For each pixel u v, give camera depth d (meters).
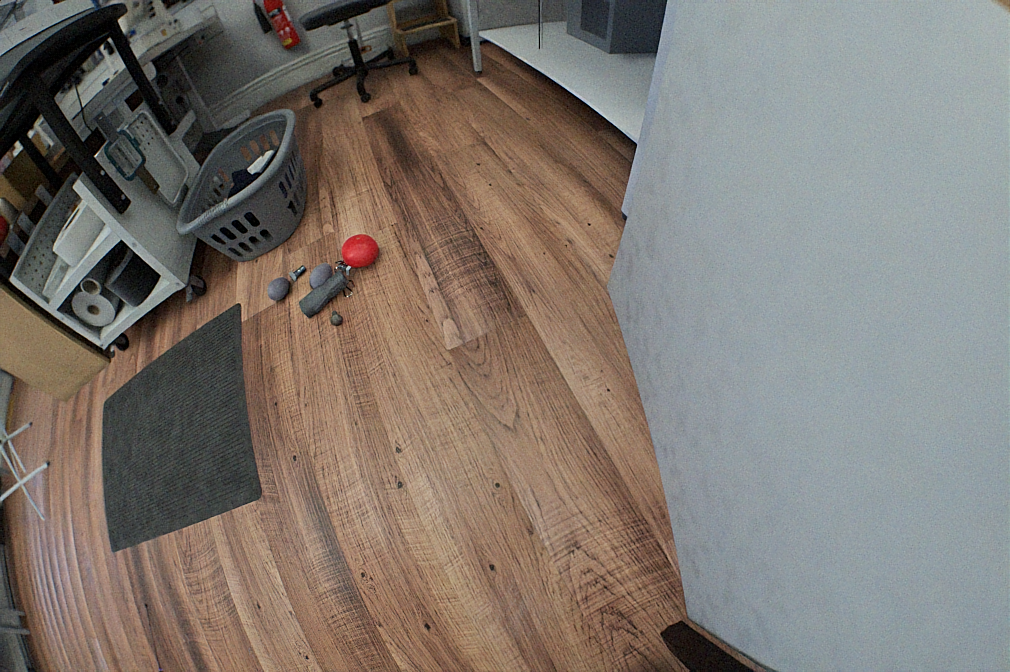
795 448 0.257
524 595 0.531
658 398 0.597
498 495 0.618
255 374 0.732
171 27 0.619
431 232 0.909
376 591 0.526
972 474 0.075
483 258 0.862
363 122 1.240
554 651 0.476
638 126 0.770
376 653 0.462
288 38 1.251
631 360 0.719
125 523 0.496
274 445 0.653
